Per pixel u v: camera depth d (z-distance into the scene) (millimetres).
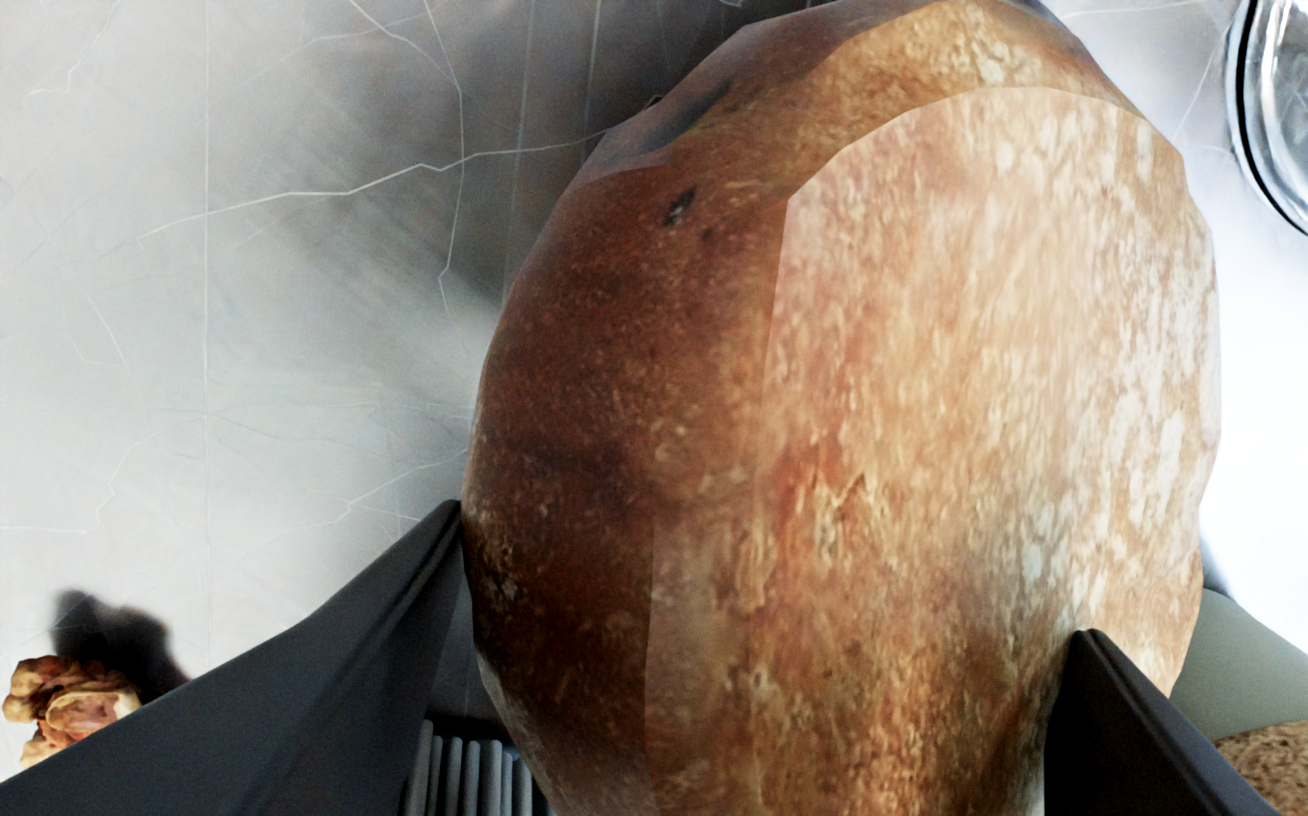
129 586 168
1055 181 99
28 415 150
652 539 80
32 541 161
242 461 158
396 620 85
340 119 133
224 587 170
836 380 82
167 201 136
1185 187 118
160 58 127
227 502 162
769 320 77
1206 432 127
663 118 91
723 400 78
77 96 128
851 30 87
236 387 152
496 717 194
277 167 135
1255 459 182
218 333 147
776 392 78
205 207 137
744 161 81
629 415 82
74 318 143
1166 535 124
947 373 92
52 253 138
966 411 94
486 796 181
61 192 134
